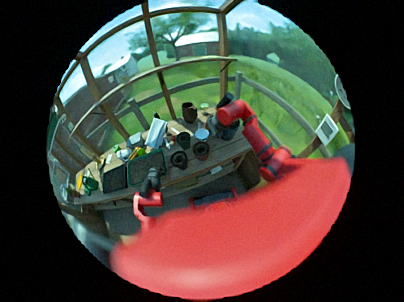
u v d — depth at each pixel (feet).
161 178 2.021
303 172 0.186
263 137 0.960
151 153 2.268
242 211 0.166
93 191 1.701
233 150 2.267
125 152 2.272
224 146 2.380
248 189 3.962
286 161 0.738
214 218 0.168
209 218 0.172
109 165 2.316
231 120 1.009
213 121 1.407
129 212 3.502
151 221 0.819
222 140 2.466
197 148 2.067
